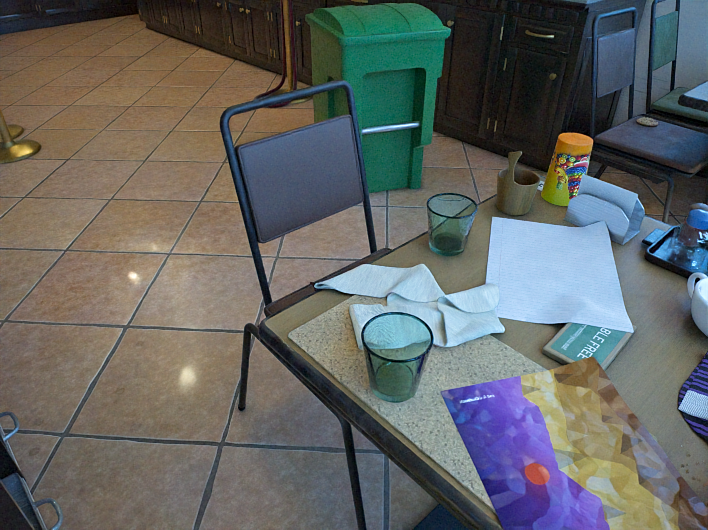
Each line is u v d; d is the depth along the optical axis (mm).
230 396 1575
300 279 2048
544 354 716
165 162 2919
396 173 2614
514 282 847
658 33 2286
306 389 1599
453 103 3042
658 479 559
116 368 1664
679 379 678
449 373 683
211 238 2285
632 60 2121
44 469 1370
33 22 5799
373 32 2093
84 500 1299
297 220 1214
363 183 1317
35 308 1900
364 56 2125
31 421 1493
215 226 2366
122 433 1464
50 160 2947
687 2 2549
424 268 847
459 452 587
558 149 1013
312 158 1198
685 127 2266
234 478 1354
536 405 639
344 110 2295
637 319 775
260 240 1166
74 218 2423
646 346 728
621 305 799
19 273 2074
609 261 894
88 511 1276
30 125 3394
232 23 4441
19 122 3441
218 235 2305
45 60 4724
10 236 2296
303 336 739
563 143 999
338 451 1424
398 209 2494
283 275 2068
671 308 795
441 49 2220
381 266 879
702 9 2514
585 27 2343
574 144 987
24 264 2124
